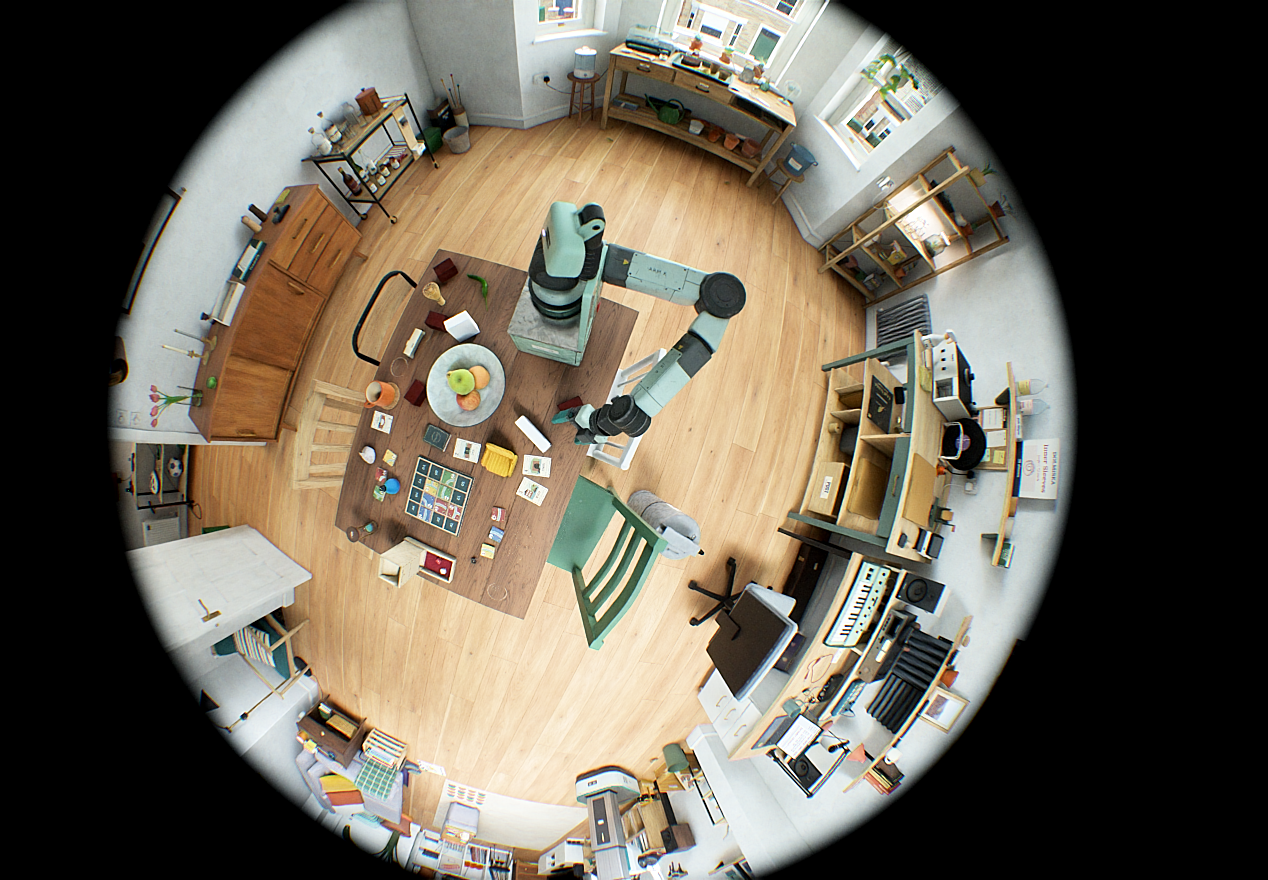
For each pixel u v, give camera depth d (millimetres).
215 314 736
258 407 1119
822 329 1916
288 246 929
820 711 968
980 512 656
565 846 1196
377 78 838
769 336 1857
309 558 1469
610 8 808
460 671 1521
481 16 673
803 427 1836
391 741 1316
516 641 1580
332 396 1578
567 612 1624
